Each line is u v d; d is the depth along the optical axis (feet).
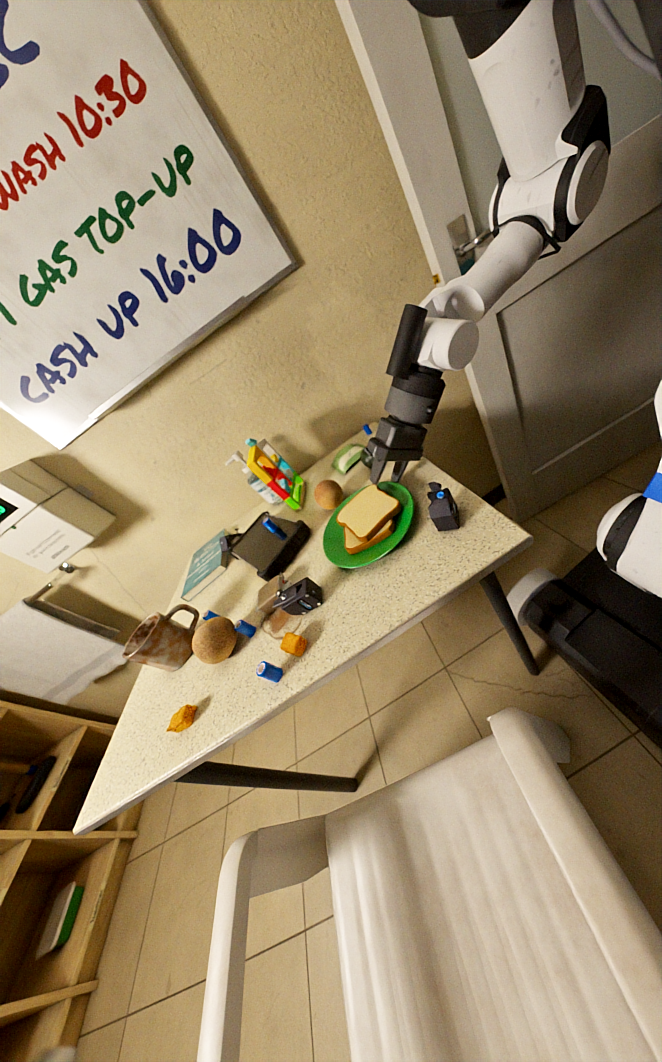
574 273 2.114
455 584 1.035
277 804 2.670
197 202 1.699
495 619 2.888
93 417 1.920
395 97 1.405
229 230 1.806
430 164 1.577
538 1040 0.746
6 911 2.567
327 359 2.413
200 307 1.951
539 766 0.828
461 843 1.145
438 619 3.218
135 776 1.150
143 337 1.931
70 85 1.340
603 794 1.724
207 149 1.604
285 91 1.612
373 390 2.666
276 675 1.122
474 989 0.868
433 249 1.804
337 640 1.130
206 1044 0.718
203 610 1.877
